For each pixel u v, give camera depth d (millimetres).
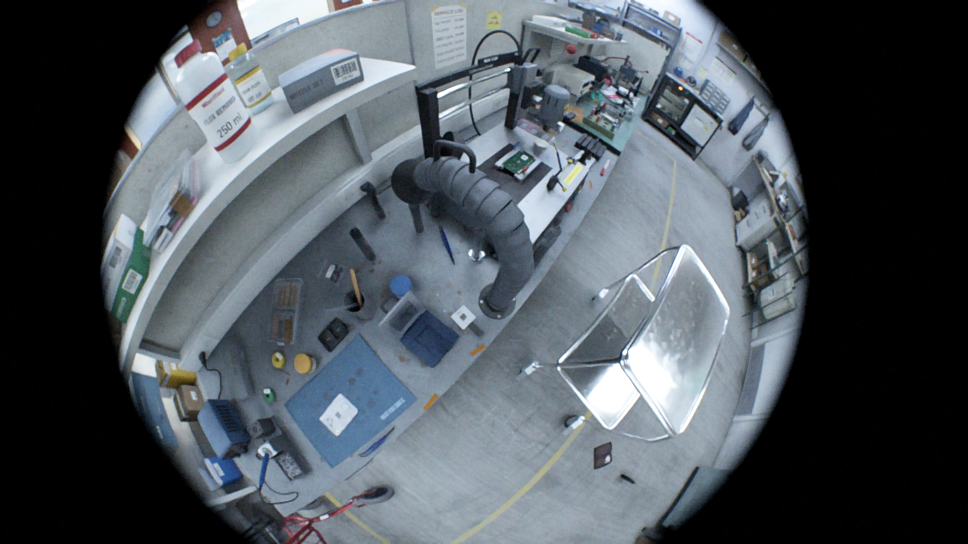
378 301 532
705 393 889
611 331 863
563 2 629
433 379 455
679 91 1684
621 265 1414
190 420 666
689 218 1643
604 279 1370
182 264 301
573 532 581
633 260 1431
